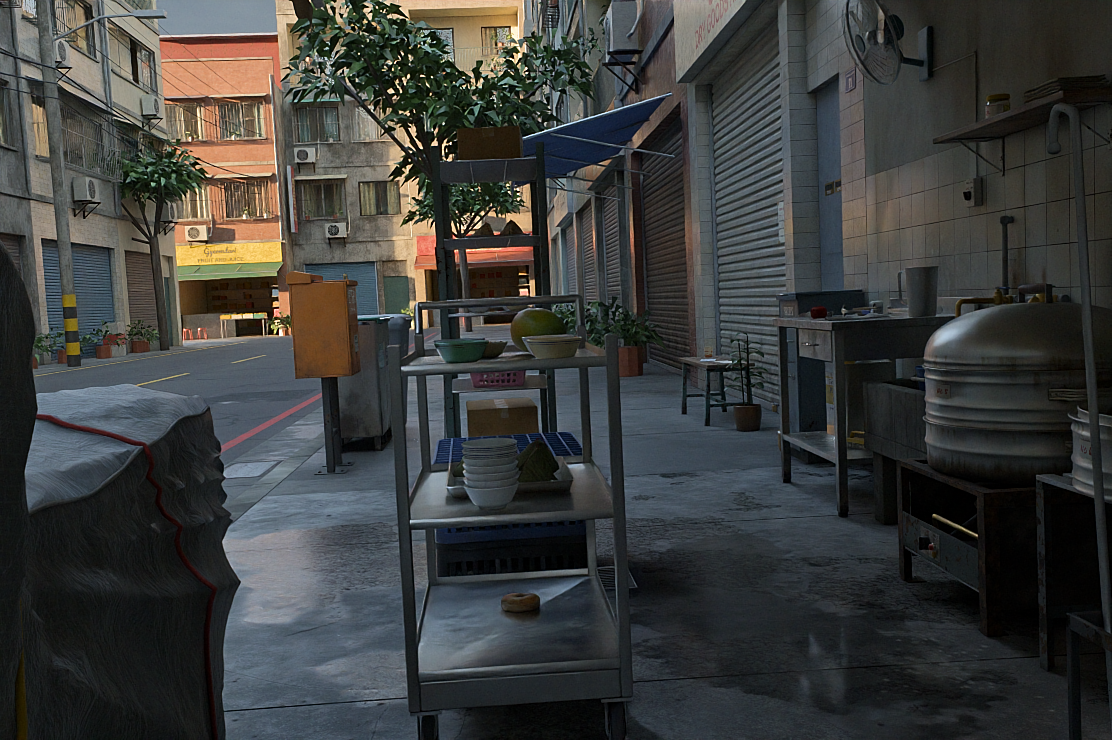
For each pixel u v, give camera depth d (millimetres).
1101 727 2245
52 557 1122
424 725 2177
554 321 2641
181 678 1346
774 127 7787
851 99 5724
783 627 2979
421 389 2828
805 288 7040
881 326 4283
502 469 2255
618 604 2169
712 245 9987
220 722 1532
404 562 2137
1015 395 2849
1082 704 2366
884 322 4283
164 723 1214
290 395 11993
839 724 2309
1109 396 2766
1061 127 3679
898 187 5133
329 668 2820
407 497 2129
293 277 6019
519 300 2867
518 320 2662
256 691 2679
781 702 2444
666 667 2704
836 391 4307
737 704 2443
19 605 800
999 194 4137
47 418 1413
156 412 1594
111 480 1301
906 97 4988
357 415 6978
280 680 2749
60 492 1182
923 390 4008
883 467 4164
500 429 4460
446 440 3724
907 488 3402
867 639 2849
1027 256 3947
